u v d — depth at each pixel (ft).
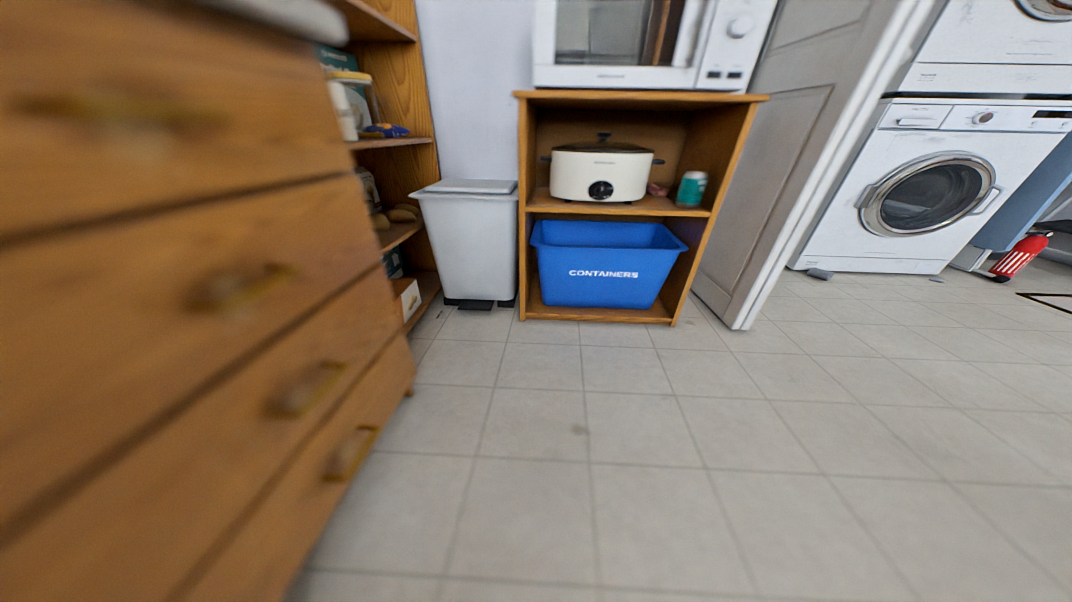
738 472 2.299
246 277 1.113
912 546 1.903
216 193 1.000
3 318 0.624
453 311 4.243
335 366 1.511
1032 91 4.019
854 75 2.442
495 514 2.018
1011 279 5.576
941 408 2.881
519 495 2.125
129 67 0.780
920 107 4.156
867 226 5.055
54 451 0.701
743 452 2.444
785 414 2.785
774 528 1.976
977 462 2.406
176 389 0.925
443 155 4.214
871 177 4.699
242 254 1.093
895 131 4.333
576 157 3.095
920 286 5.241
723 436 2.570
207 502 1.032
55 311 0.689
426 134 3.938
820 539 1.927
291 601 1.631
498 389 2.987
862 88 2.429
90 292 0.740
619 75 2.556
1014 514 2.077
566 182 3.275
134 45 0.787
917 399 2.974
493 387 3.009
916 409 2.864
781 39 3.178
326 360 1.543
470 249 3.805
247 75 1.070
